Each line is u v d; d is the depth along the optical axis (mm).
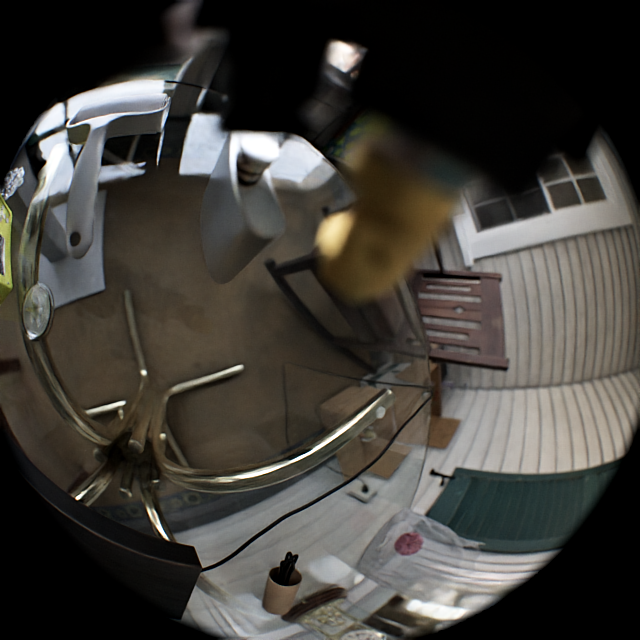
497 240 1062
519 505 260
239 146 77
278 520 150
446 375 1560
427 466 800
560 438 399
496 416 922
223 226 108
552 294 794
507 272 1067
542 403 730
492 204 1050
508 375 1115
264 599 76
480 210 1139
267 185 97
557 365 773
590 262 483
